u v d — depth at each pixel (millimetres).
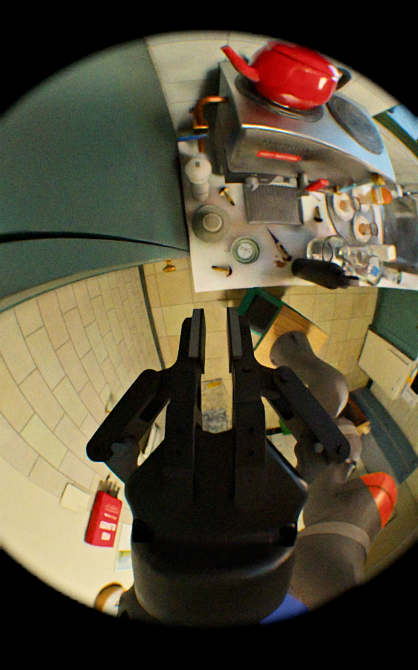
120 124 58
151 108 101
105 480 504
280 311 757
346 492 154
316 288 1434
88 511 310
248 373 79
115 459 62
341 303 1486
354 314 1534
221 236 411
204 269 533
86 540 184
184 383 78
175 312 1549
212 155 365
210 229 386
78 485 347
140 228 133
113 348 857
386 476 112
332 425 57
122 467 59
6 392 218
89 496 362
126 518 486
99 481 465
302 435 70
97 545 192
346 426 308
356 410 1625
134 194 114
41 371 371
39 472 221
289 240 484
